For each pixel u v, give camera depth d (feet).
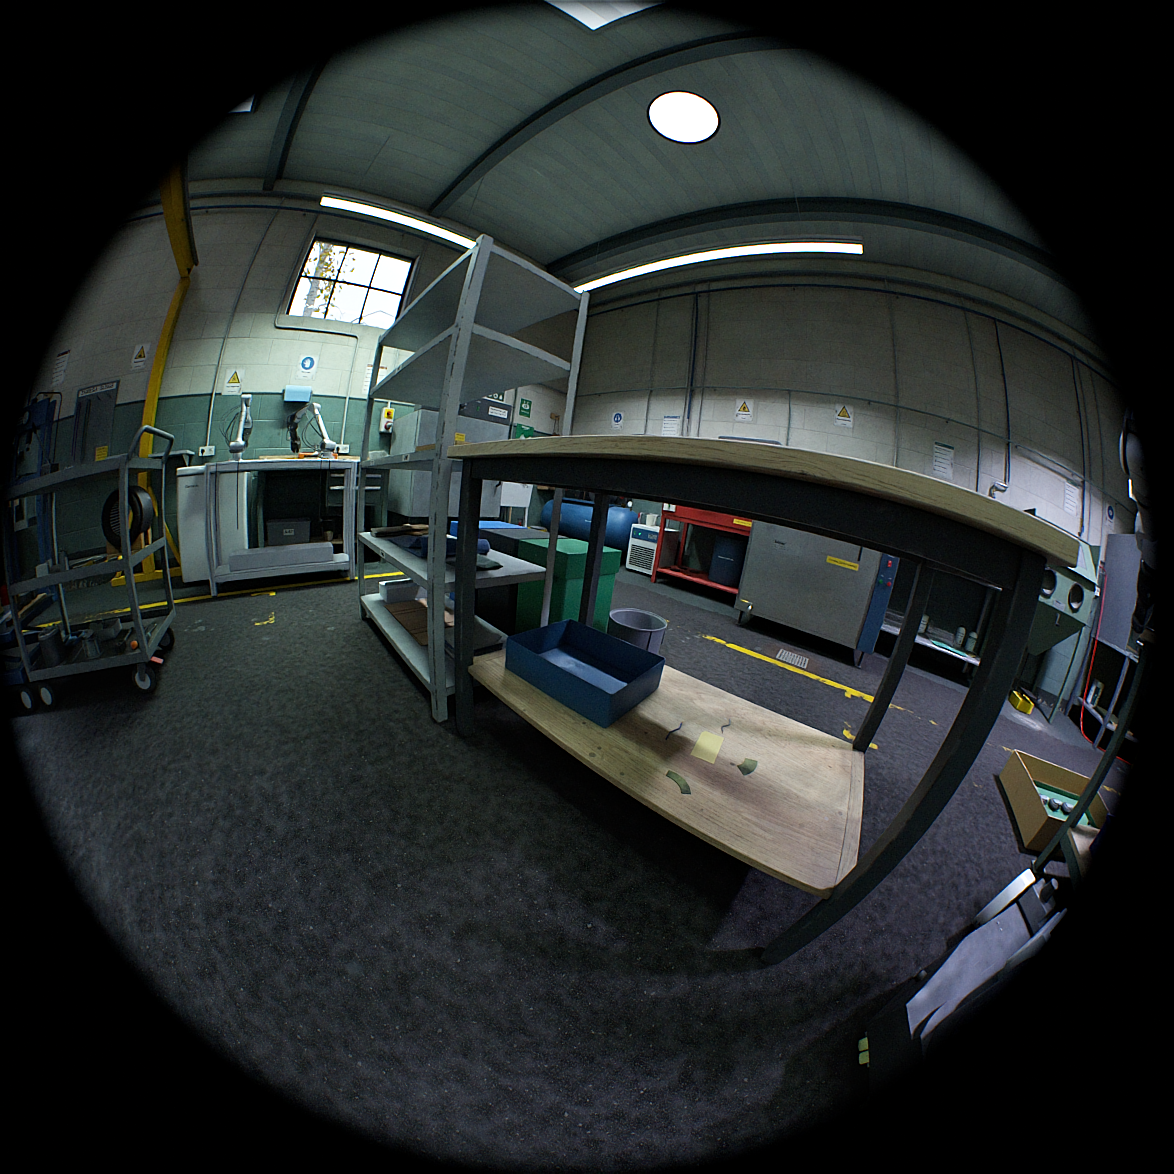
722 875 1.826
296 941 0.806
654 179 5.160
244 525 5.545
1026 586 0.431
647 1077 0.456
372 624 5.109
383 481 8.204
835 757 1.993
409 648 3.827
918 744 3.047
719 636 6.753
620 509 12.277
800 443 8.749
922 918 0.842
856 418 7.318
